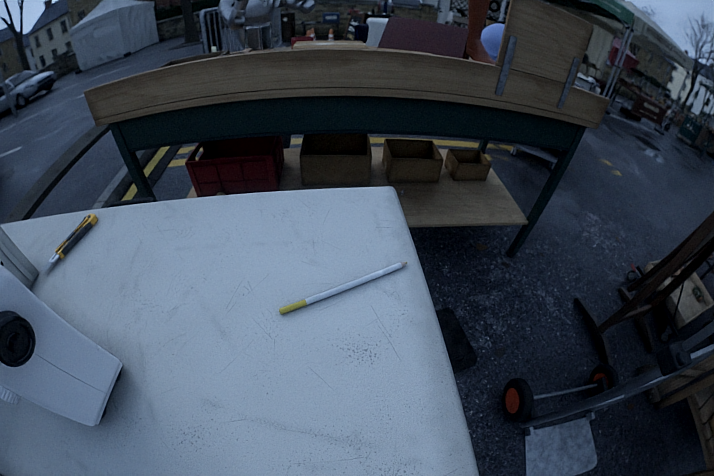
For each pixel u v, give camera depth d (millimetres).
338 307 377
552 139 904
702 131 4537
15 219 790
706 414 474
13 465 111
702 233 535
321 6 6025
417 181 1399
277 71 655
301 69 660
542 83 708
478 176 1434
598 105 751
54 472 142
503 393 913
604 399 480
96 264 385
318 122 817
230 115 760
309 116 799
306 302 371
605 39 5416
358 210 514
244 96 693
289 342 337
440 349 340
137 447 212
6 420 151
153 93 627
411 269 428
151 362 292
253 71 645
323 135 1398
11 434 142
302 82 688
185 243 437
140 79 585
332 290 386
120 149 755
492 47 2137
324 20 5707
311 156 1223
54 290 332
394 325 363
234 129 796
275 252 437
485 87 726
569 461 695
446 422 274
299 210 506
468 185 1419
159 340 315
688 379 617
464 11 5268
